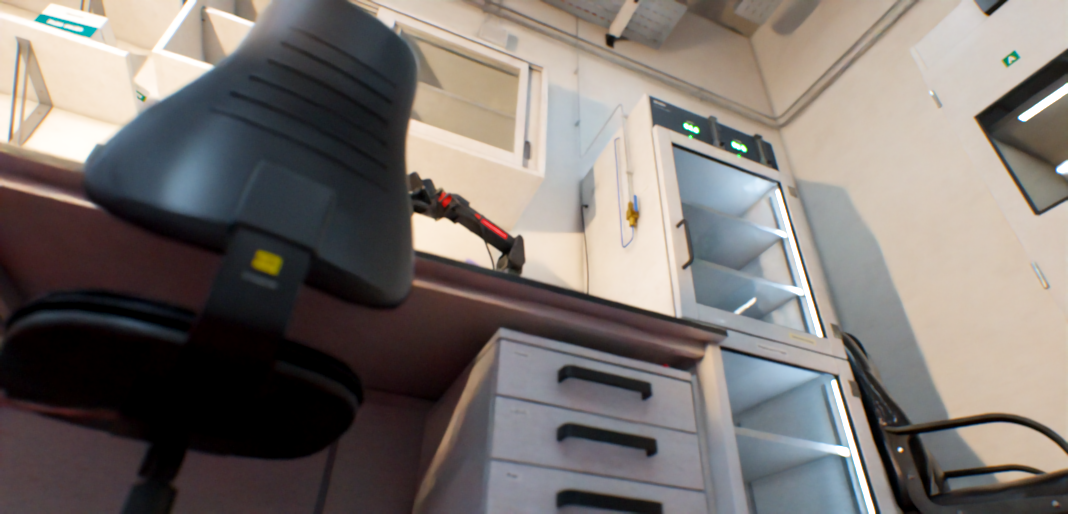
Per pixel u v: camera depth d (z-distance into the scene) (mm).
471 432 1087
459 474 1087
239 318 617
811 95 3312
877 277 2590
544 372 1083
